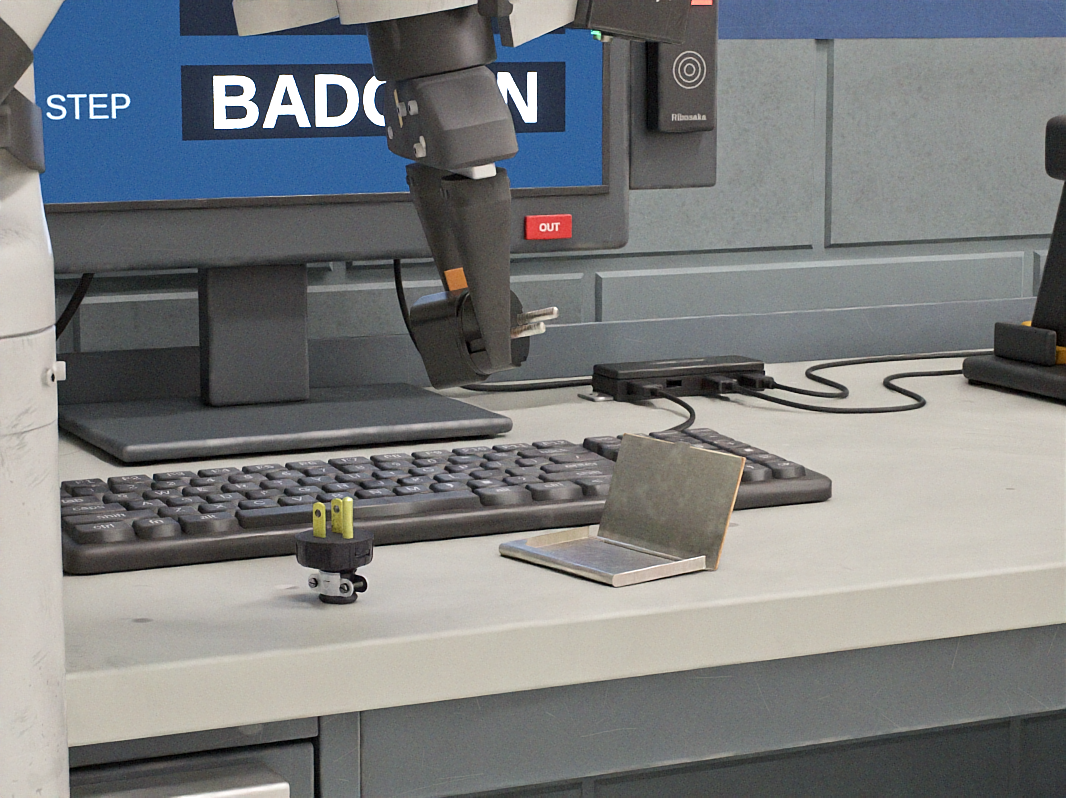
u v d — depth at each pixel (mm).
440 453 1450
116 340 1799
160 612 1174
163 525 1276
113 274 1792
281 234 1649
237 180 1629
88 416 1654
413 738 1188
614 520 1325
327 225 1661
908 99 2053
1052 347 1834
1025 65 2097
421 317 1139
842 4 2015
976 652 1320
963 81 2073
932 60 2058
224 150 1622
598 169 1737
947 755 2158
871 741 2127
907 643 1300
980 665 1322
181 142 1610
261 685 1103
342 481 1383
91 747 1116
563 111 1720
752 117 1994
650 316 1979
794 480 1430
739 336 1986
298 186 1647
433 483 1382
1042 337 1836
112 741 1120
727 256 2006
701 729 1255
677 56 1738
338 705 1120
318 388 1776
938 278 2089
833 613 1225
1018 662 1332
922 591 1245
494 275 1103
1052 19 2102
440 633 1137
